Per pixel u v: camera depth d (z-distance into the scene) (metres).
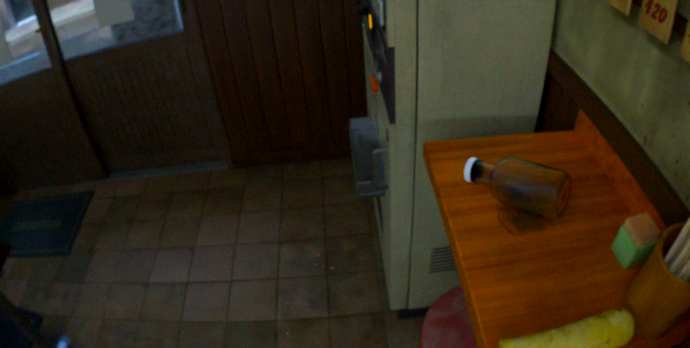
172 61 1.885
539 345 0.434
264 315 1.553
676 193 0.499
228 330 1.502
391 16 0.779
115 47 1.776
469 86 0.890
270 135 2.132
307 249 1.797
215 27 1.731
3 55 1.630
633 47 0.565
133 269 1.733
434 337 0.824
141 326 1.504
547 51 0.840
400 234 1.180
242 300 1.608
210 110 2.075
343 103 2.048
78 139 2.044
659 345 0.424
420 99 0.904
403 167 1.025
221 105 1.992
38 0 1.482
